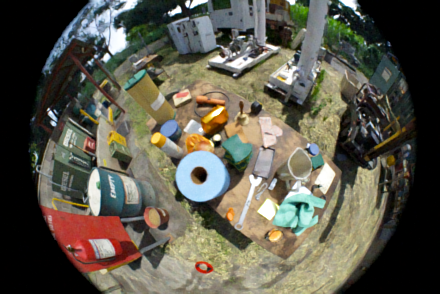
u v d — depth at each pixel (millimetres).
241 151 354
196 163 358
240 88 1922
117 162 1477
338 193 911
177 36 2444
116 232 464
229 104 680
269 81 1740
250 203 443
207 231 1065
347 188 885
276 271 637
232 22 2487
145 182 1351
